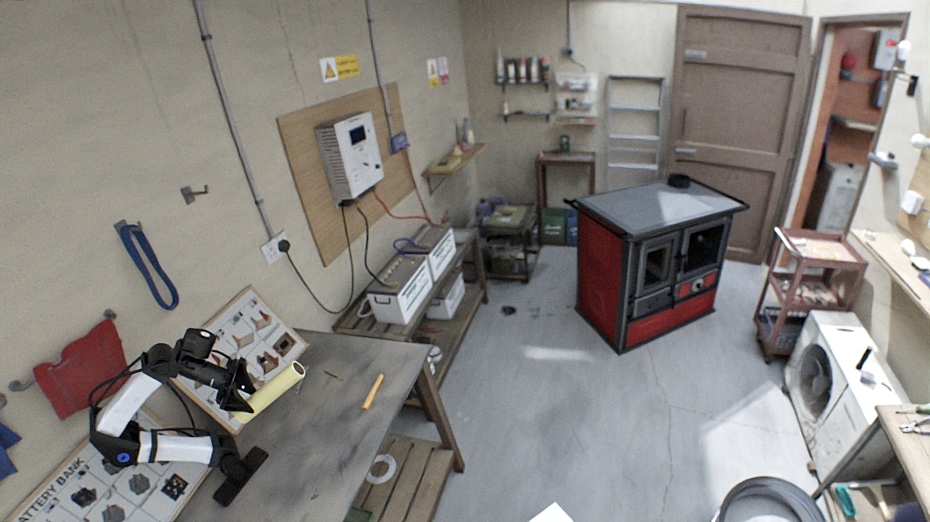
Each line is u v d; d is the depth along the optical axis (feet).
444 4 8.190
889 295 5.312
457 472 5.932
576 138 10.837
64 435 1.995
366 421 3.588
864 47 7.818
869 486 4.398
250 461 3.075
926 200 4.383
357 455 3.262
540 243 11.582
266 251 4.291
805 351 6.414
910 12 4.231
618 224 6.701
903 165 4.907
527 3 8.800
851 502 4.141
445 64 8.783
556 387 7.425
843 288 6.748
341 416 3.626
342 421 3.575
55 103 1.786
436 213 9.390
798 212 9.692
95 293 2.286
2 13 1.327
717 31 7.883
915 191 4.610
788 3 7.693
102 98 2.123
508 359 8.080
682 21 7.928
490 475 5.903
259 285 4.246
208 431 2.702
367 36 5.671
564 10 8.800
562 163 10.305
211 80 3.140
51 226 1.901
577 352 8.197
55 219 1.924
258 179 4.051
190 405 3.258
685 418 6.678
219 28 3.065
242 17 3.304
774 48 7.642
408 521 4.552
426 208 8.826
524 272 10.821
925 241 4.430
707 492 5.474
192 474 2.796
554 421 6.770
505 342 8.510
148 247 2.662
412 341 7.871
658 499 5.456
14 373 1.675
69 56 1.800
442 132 9.199
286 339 4.238
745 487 5.080
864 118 8.869
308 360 4.292
